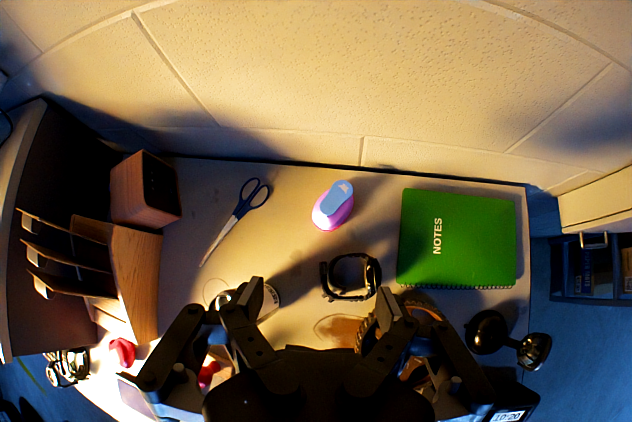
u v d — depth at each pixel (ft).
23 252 0.401
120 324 0.765
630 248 2.445
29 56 0.277
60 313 0.572
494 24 0.440
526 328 1.090
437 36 0.506
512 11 0.399
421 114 0.830
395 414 0.200
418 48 0.550
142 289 0.877
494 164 1.172
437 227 1.202
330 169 1.296
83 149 0.852
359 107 0.820
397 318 0.411
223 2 0.410
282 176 1.265
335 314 1.073
